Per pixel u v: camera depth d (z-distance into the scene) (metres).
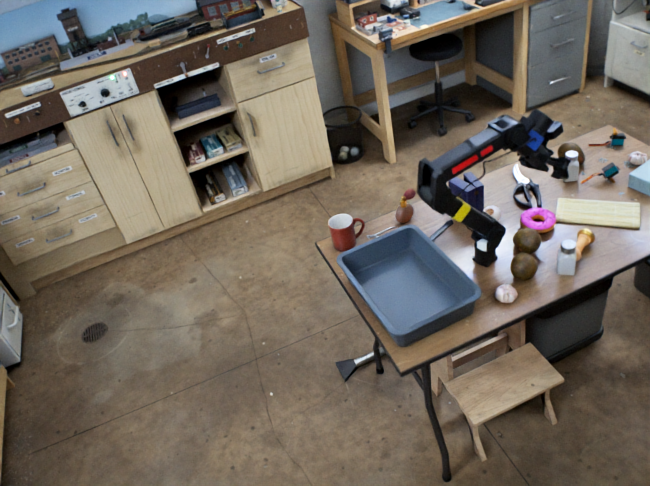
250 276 2.956
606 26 3.676
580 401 2.052
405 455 2.033
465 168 1.406
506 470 1.914
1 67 3.005
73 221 3.022
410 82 3.997
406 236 1.736
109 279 3.170
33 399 2.583
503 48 3.630
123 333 2.811
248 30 2.785
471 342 1.458
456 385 1.949
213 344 2.637
